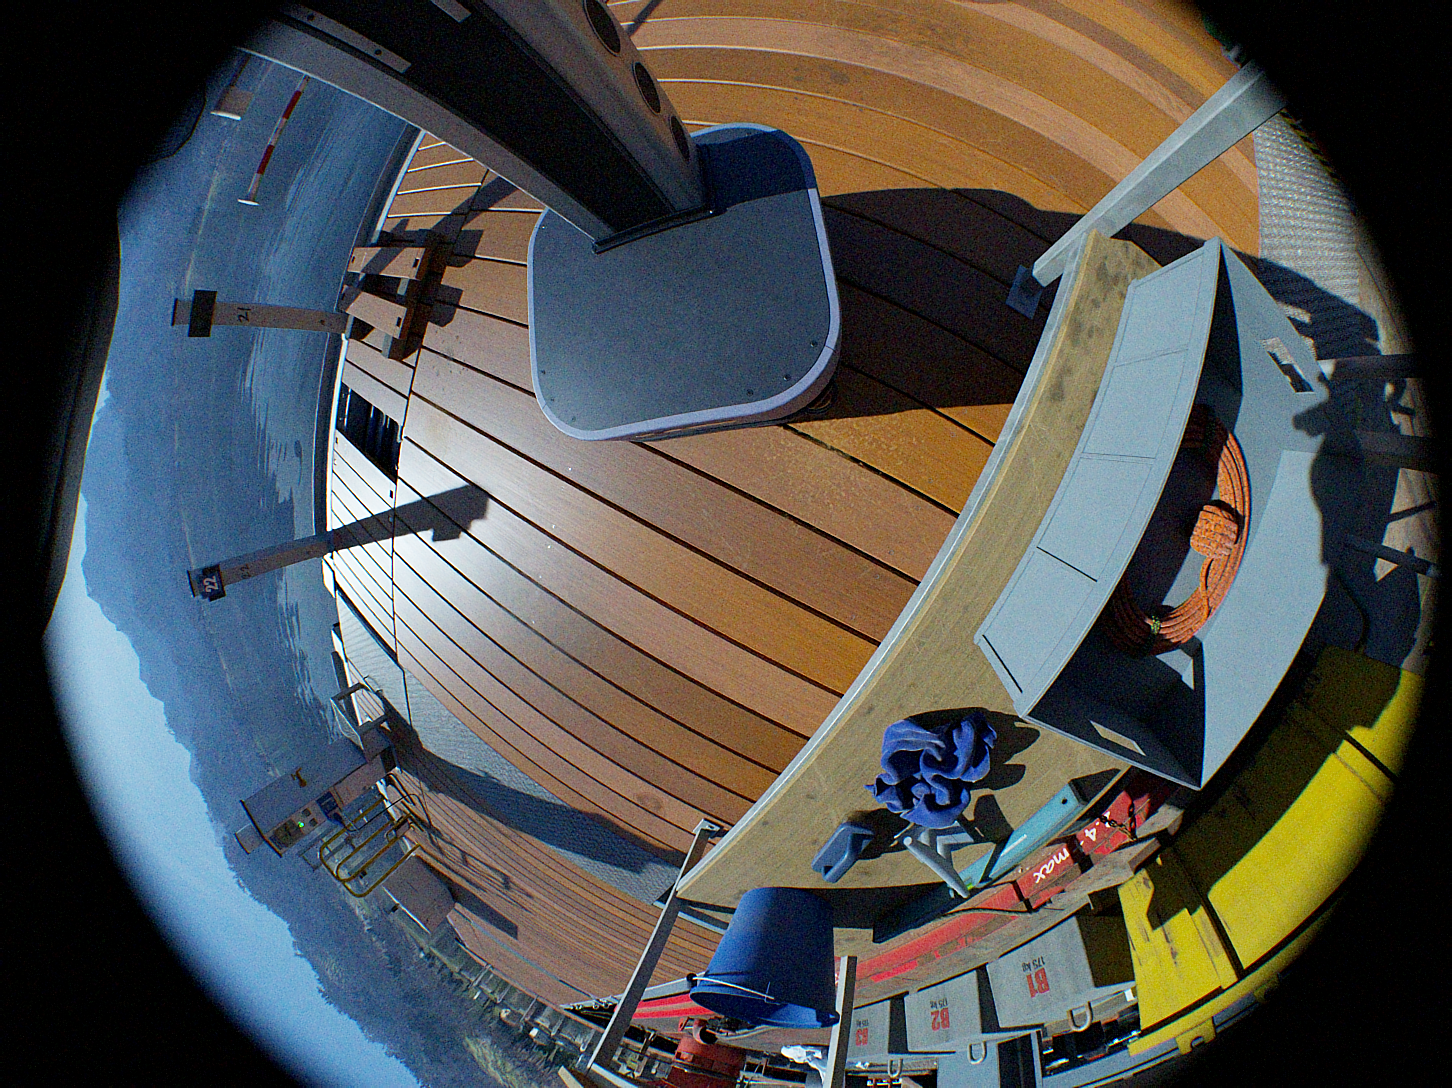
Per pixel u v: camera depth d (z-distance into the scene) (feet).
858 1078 6.452
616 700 3.058
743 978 1.364
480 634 3.369
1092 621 0.794
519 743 3.654
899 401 2.046
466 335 2.668
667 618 2.729
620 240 1.368
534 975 10.660
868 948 2.131
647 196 1.115
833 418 2.163
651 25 1.573
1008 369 1.829
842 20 1.296
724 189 1.239
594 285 1.466
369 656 4.442
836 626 2.435
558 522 2.791
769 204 1.220
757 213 1.241
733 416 1.468
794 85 1.608
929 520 2.150
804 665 2.552
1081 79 0.933
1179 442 0.621
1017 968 2.261
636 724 3.070
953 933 3.054
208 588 2.135
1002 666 1.116
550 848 4.262
